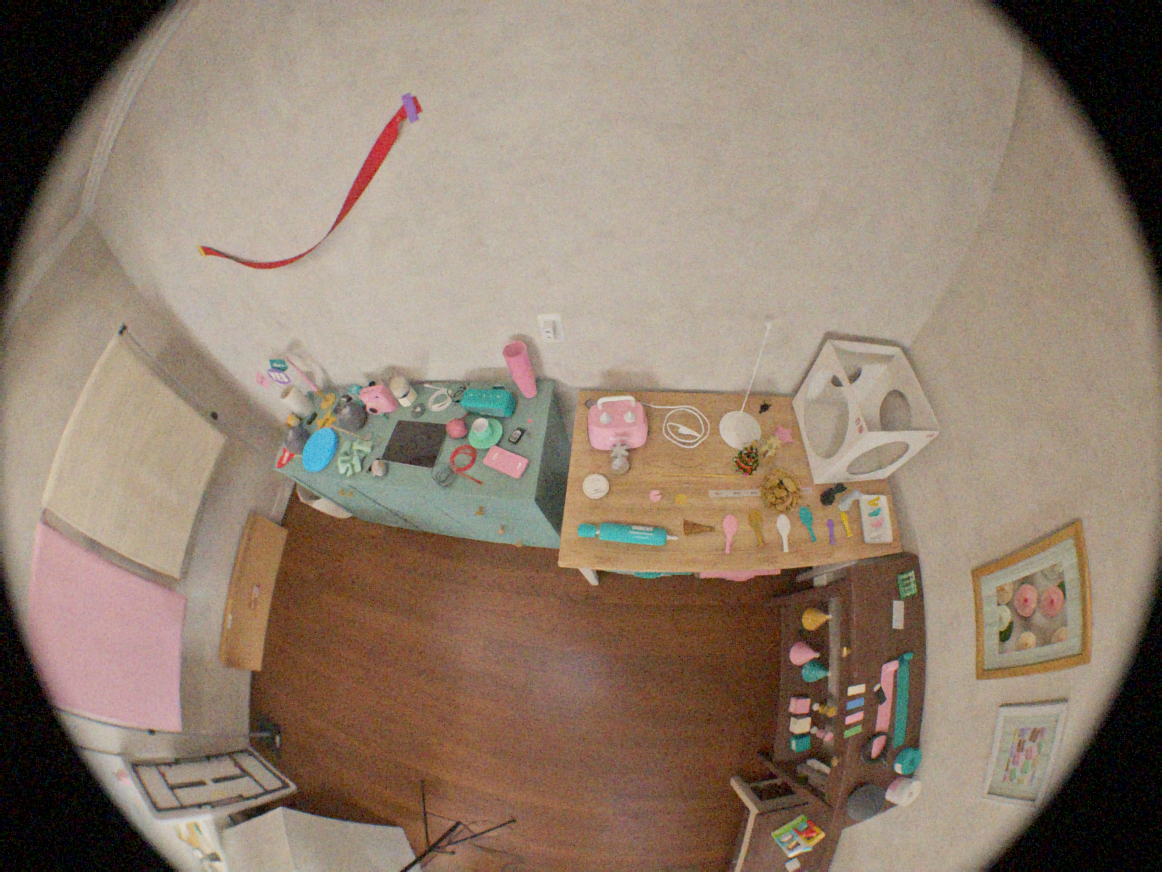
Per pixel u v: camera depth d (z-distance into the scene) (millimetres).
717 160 532
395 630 1514
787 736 898
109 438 492
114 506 494
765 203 592
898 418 908
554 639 1458
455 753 1141
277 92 299
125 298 562
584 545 955
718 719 1145
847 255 639
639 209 666
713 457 1051
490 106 467
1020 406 354
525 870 713
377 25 250
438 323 1025
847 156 427
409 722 1229
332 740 1110
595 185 626
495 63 383
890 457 878
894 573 711
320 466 1113
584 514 1005
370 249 769
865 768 408
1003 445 417
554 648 1434
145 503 696
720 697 1205
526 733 1206
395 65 349
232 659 1103
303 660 1386
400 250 781
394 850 628
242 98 260
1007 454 401
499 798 998
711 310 892
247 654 1242
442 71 384
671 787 979
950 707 346
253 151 411
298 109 366
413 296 927
